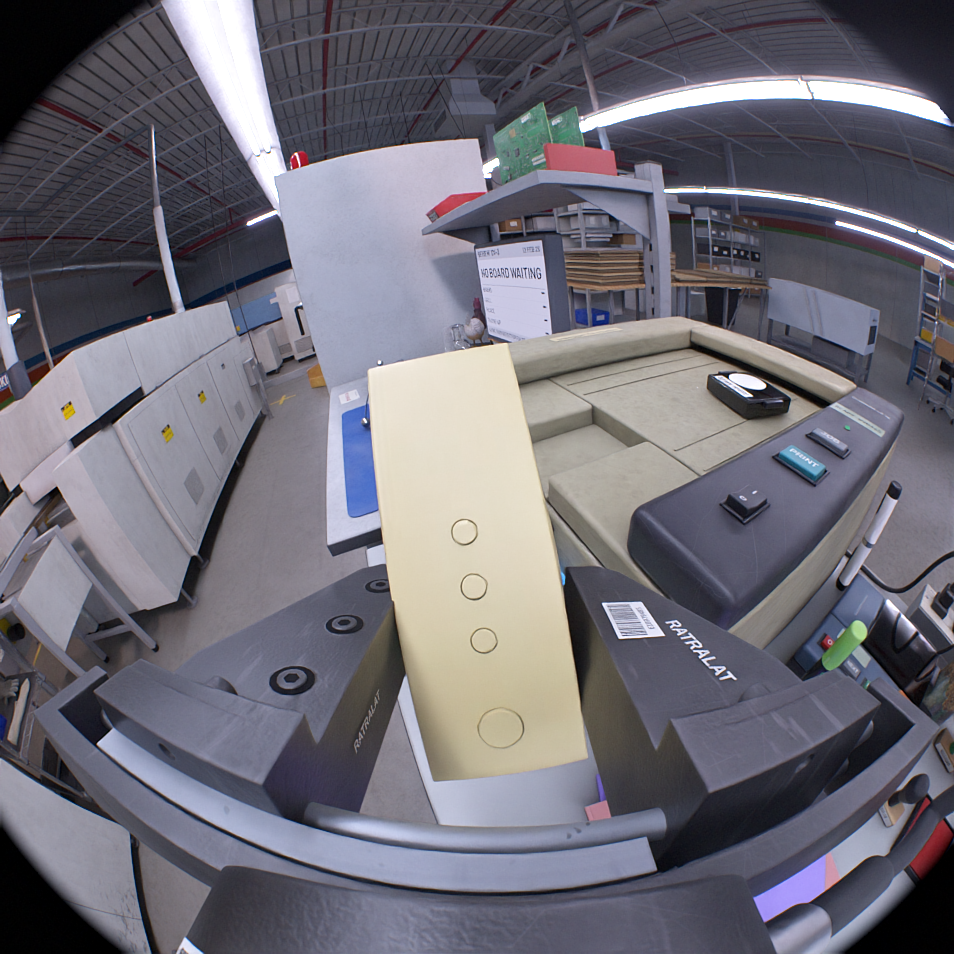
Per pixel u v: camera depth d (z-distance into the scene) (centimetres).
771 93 83.4
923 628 16.5
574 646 8.9
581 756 7.2
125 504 117.1
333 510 59.1
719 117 458.7
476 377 9.5
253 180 651.5
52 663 106.1
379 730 6.3
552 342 38.6
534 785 23.2
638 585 9.1
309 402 403.0
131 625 117.9
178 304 269.4
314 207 88.7
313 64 241.4
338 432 85.4
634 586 9.0
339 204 91.4
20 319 227.6
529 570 8.4
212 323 260.3
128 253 609.3
